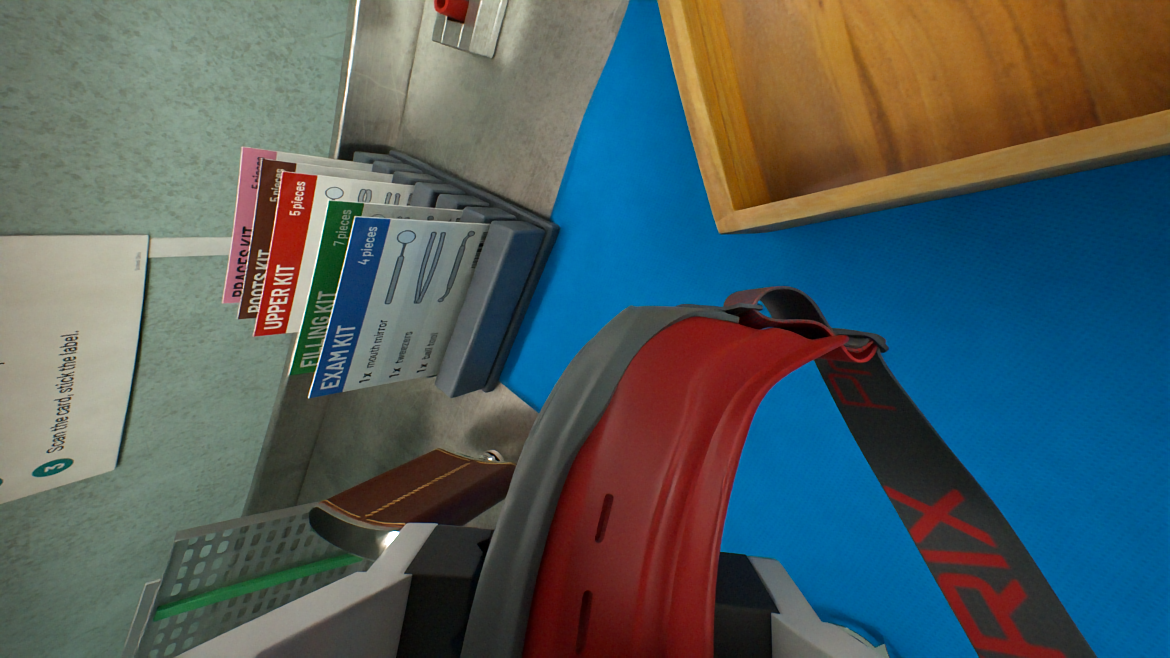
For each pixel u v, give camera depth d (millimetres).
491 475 339
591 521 73
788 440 254
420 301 328
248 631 64
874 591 239
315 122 469
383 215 310
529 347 363
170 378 517
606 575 71
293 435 561
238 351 546
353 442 534
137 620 407
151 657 725
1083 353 191
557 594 70
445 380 360
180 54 391
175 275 466
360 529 303
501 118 362
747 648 75
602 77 303
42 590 570
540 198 345
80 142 384
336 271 313
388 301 313
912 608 231
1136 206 181
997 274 201
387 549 83
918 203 213
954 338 210
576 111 319
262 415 613
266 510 599
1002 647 113
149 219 432
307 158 375
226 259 485
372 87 411
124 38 371
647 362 85
